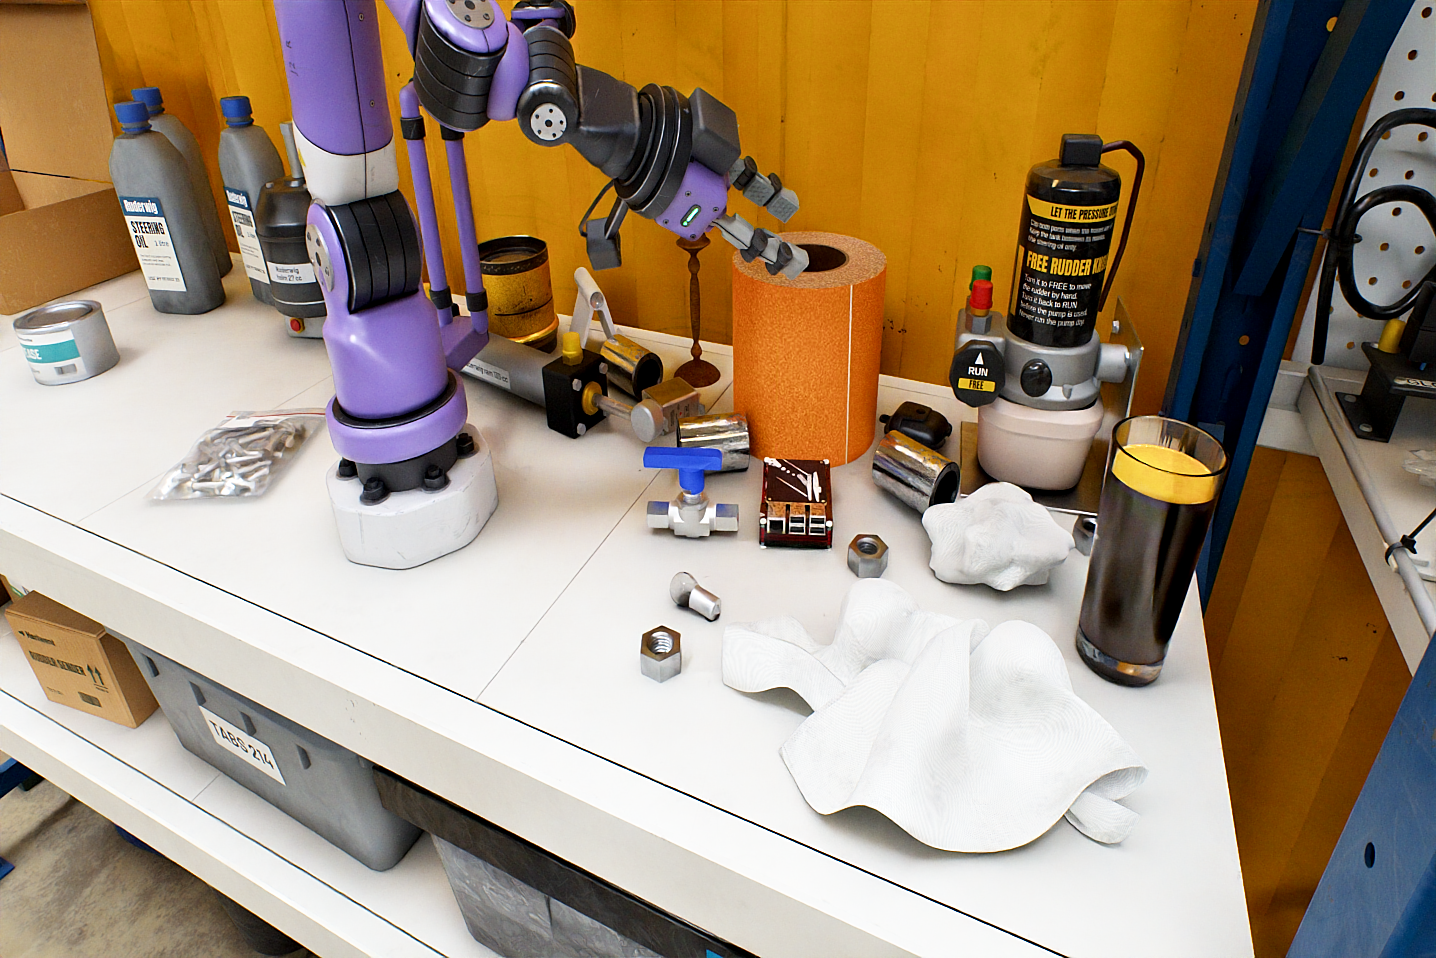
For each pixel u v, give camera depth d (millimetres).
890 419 802
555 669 568
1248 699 1030
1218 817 461
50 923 1476
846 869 441
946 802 454
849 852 449
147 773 906
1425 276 662
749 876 442
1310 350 744
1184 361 739
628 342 900
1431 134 652
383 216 598
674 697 545
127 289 1233
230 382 959
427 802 621
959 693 461
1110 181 628
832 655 546
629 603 624
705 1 989
